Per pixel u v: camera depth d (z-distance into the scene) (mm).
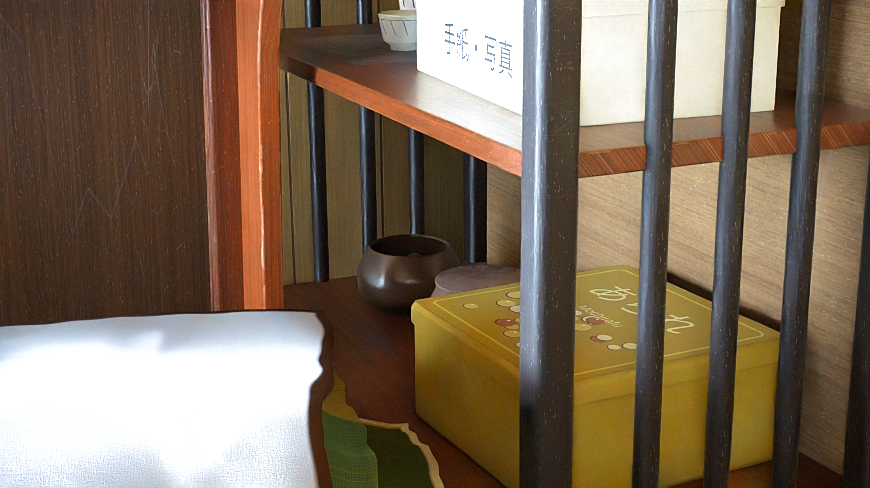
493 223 1654
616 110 976
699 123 977
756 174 1162
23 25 1189
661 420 1060
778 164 1133
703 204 1240
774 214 1146
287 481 645
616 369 1036
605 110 973
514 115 1013
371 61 1278
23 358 926
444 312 1167
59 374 856
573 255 890
